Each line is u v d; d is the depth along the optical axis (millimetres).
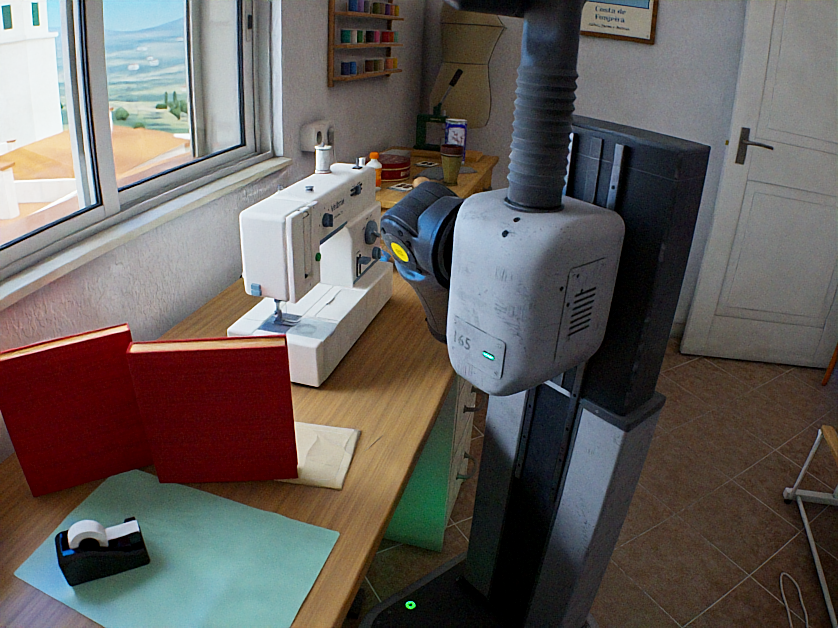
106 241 925
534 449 926
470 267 659
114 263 988
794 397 2324
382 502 749
